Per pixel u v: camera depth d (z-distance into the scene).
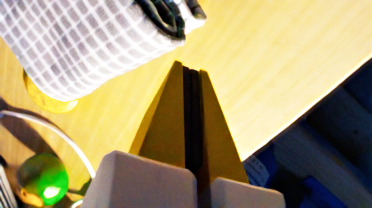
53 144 0.488
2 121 0.544
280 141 0.939
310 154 0.913
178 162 0.054
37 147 0.524
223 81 0.277
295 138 0.909
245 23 0.239
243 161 0.811
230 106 0.288
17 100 0.472
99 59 0.230
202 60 0.276
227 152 0.061
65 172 0.485
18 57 0.266
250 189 0.052
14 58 0.414
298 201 0.888
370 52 0.206
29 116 0.470
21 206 0.780
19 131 0.528
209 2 0.244
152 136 0.056
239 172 0.059
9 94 0.475
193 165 0.059
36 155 0.479
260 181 0.807
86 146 0.441
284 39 0.232
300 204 0.894
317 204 0.923
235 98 0.281
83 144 0.442
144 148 0.053
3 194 0.656
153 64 0.303
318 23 0.213
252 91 0.269
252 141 0.298
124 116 0.365
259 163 0.828
